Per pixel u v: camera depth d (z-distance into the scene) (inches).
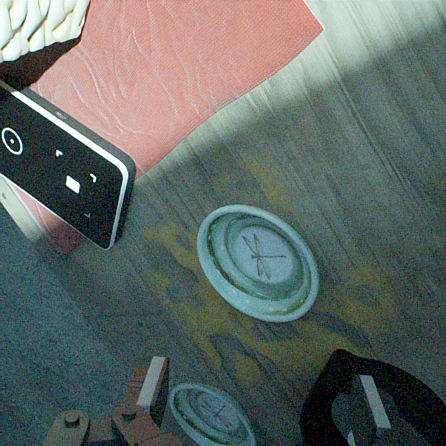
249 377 18.98
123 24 14.14
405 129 11.57
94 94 16.00
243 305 15.97
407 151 11.79
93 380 116.47
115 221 17.18
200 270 17.51
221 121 14.07
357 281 14.31
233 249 15.70
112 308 21.57
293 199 14.09
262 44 12.26
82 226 18.28
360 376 8.74
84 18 14.75
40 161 17.71
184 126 14.71
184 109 14.41
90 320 23.01
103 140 16.36
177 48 13.58
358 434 8.28
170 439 6.62
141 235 18.24
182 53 13.57
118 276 20.21
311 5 11.32
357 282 14.32
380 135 11.94
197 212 16.24
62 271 22.22
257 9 11.91
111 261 19.96
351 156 12.57
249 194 14.80
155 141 15.57
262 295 15.87
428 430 13.94
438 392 14.72
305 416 16.40
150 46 14.02
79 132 16.31
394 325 14.38
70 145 16.47
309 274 14.32
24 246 103.48
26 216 21.58
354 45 11.26
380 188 12.58
